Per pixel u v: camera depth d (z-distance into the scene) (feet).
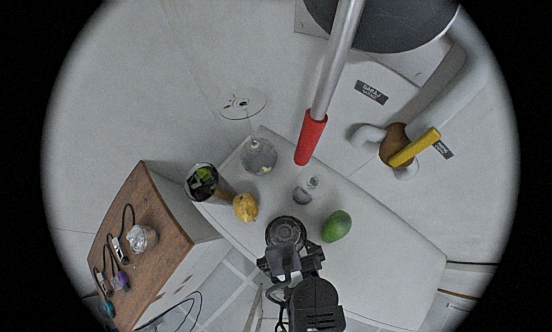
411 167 0.525
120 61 0.615
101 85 0.557
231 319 2.375
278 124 1.316
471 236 0.383
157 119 1.489
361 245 0.975
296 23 0.430
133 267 0.840
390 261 0.873
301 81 0.746
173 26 0.805
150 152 1.629
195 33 0.799
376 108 0.565
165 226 1.130
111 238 0.906
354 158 0.977
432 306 1.683
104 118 0.757
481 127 0.177
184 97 1.700
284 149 1.380
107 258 0.775
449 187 0.457
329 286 0.390
